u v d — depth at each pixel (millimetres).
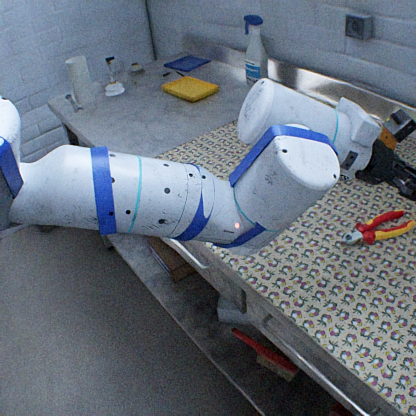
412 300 622
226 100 1329
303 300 656
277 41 1366
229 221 529
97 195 440
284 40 1335
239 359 1331
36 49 1727
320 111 521
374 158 561
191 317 1497
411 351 546
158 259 1701
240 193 524
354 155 539
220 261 764
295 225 806
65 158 433
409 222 749
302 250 749
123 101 1424
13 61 1682
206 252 803
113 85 1476
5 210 413
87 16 1806
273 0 1275
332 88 1233
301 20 1224
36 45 1717
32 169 438
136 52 2085
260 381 1254
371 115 1153
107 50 1972
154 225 482
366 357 553
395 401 487
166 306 1550
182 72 1607
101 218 453
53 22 1712
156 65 1726
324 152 477
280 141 455
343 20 1089
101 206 445
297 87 1366
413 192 569
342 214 817
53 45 1772
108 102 1436
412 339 563
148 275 1691
